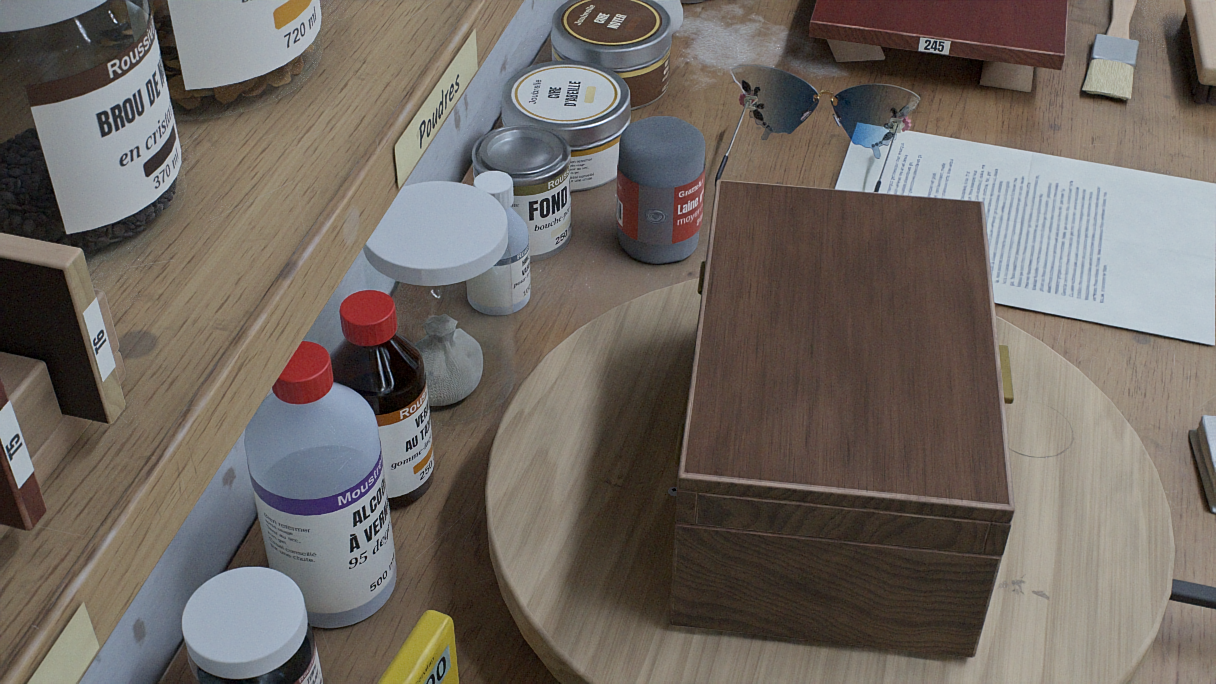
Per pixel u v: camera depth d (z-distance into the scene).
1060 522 0.861
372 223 0.566
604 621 0.805
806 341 0.795
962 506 0.709
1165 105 1.327
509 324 1.095
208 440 0.464
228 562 0.971
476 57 0.647
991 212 1.200
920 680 0.778
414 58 0.625
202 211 0.543
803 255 0.851
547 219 1.131
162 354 0.485
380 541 0.864
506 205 1.051
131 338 0.490
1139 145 1.279
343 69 0.618
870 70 1.367
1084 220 1.193
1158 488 0.882
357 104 0.598
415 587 0.910
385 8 0.656
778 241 0.861
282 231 0.535
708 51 1.385
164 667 0.908
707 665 0.783
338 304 1.075
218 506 0.941
